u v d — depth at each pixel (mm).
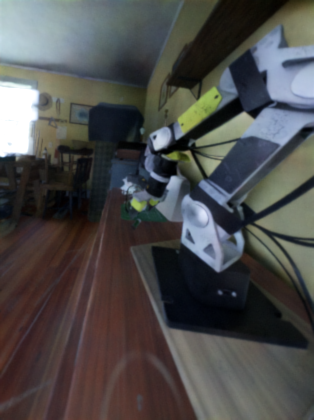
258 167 139
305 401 109
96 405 103
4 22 1439
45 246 1127
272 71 128
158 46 1533
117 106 1624
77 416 98
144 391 111
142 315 165
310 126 118
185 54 538
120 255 261
